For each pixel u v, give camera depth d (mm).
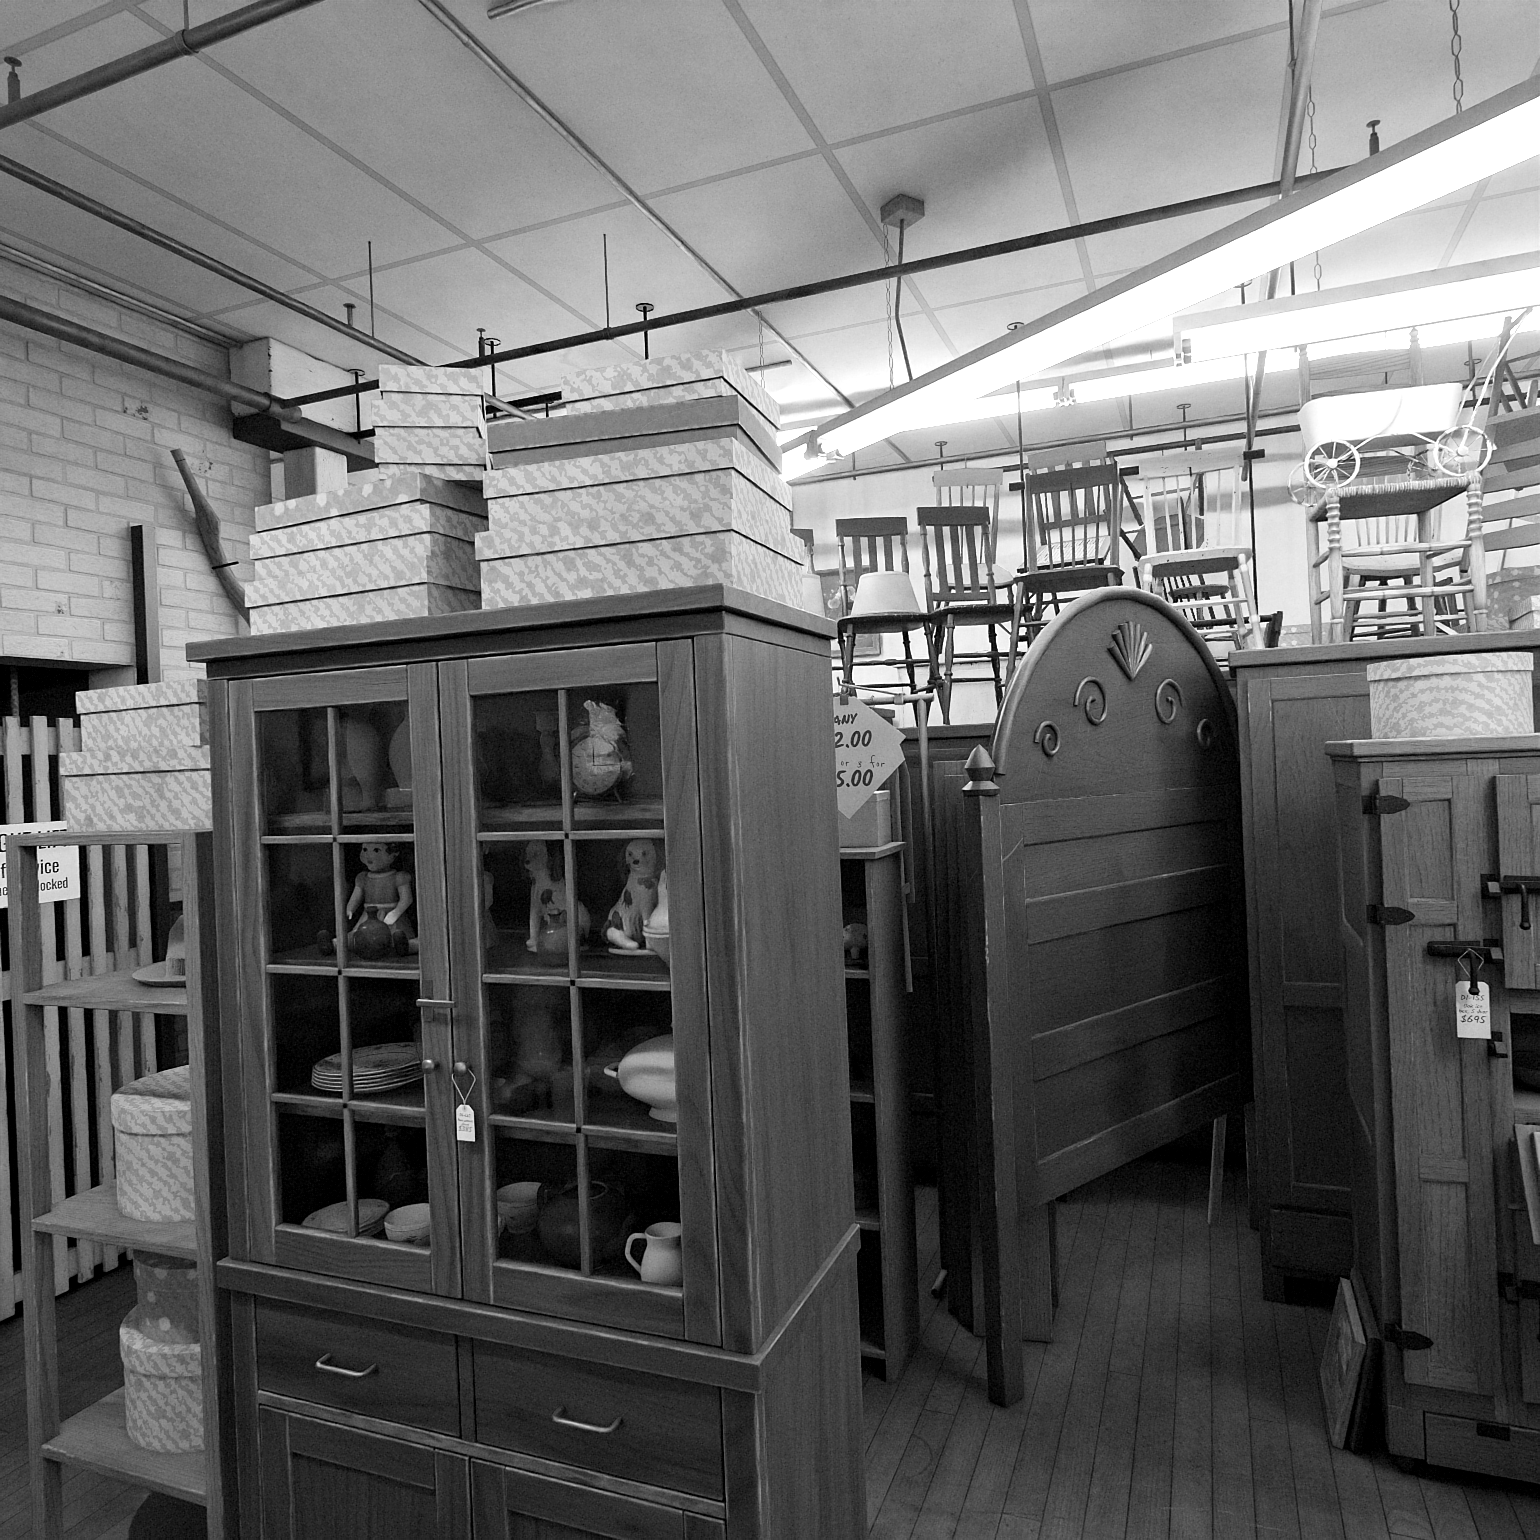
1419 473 3340
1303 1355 2869
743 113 2862
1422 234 3711
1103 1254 3490
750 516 1496
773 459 1672
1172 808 3313
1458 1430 2331
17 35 2455
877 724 2849
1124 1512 2306
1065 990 2938
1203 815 3433
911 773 4079
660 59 2630
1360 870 2446
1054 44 2635
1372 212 2222
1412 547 3043
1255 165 3224
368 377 4625
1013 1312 2717
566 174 3118
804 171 3155
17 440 3476
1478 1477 2369
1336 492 3084
